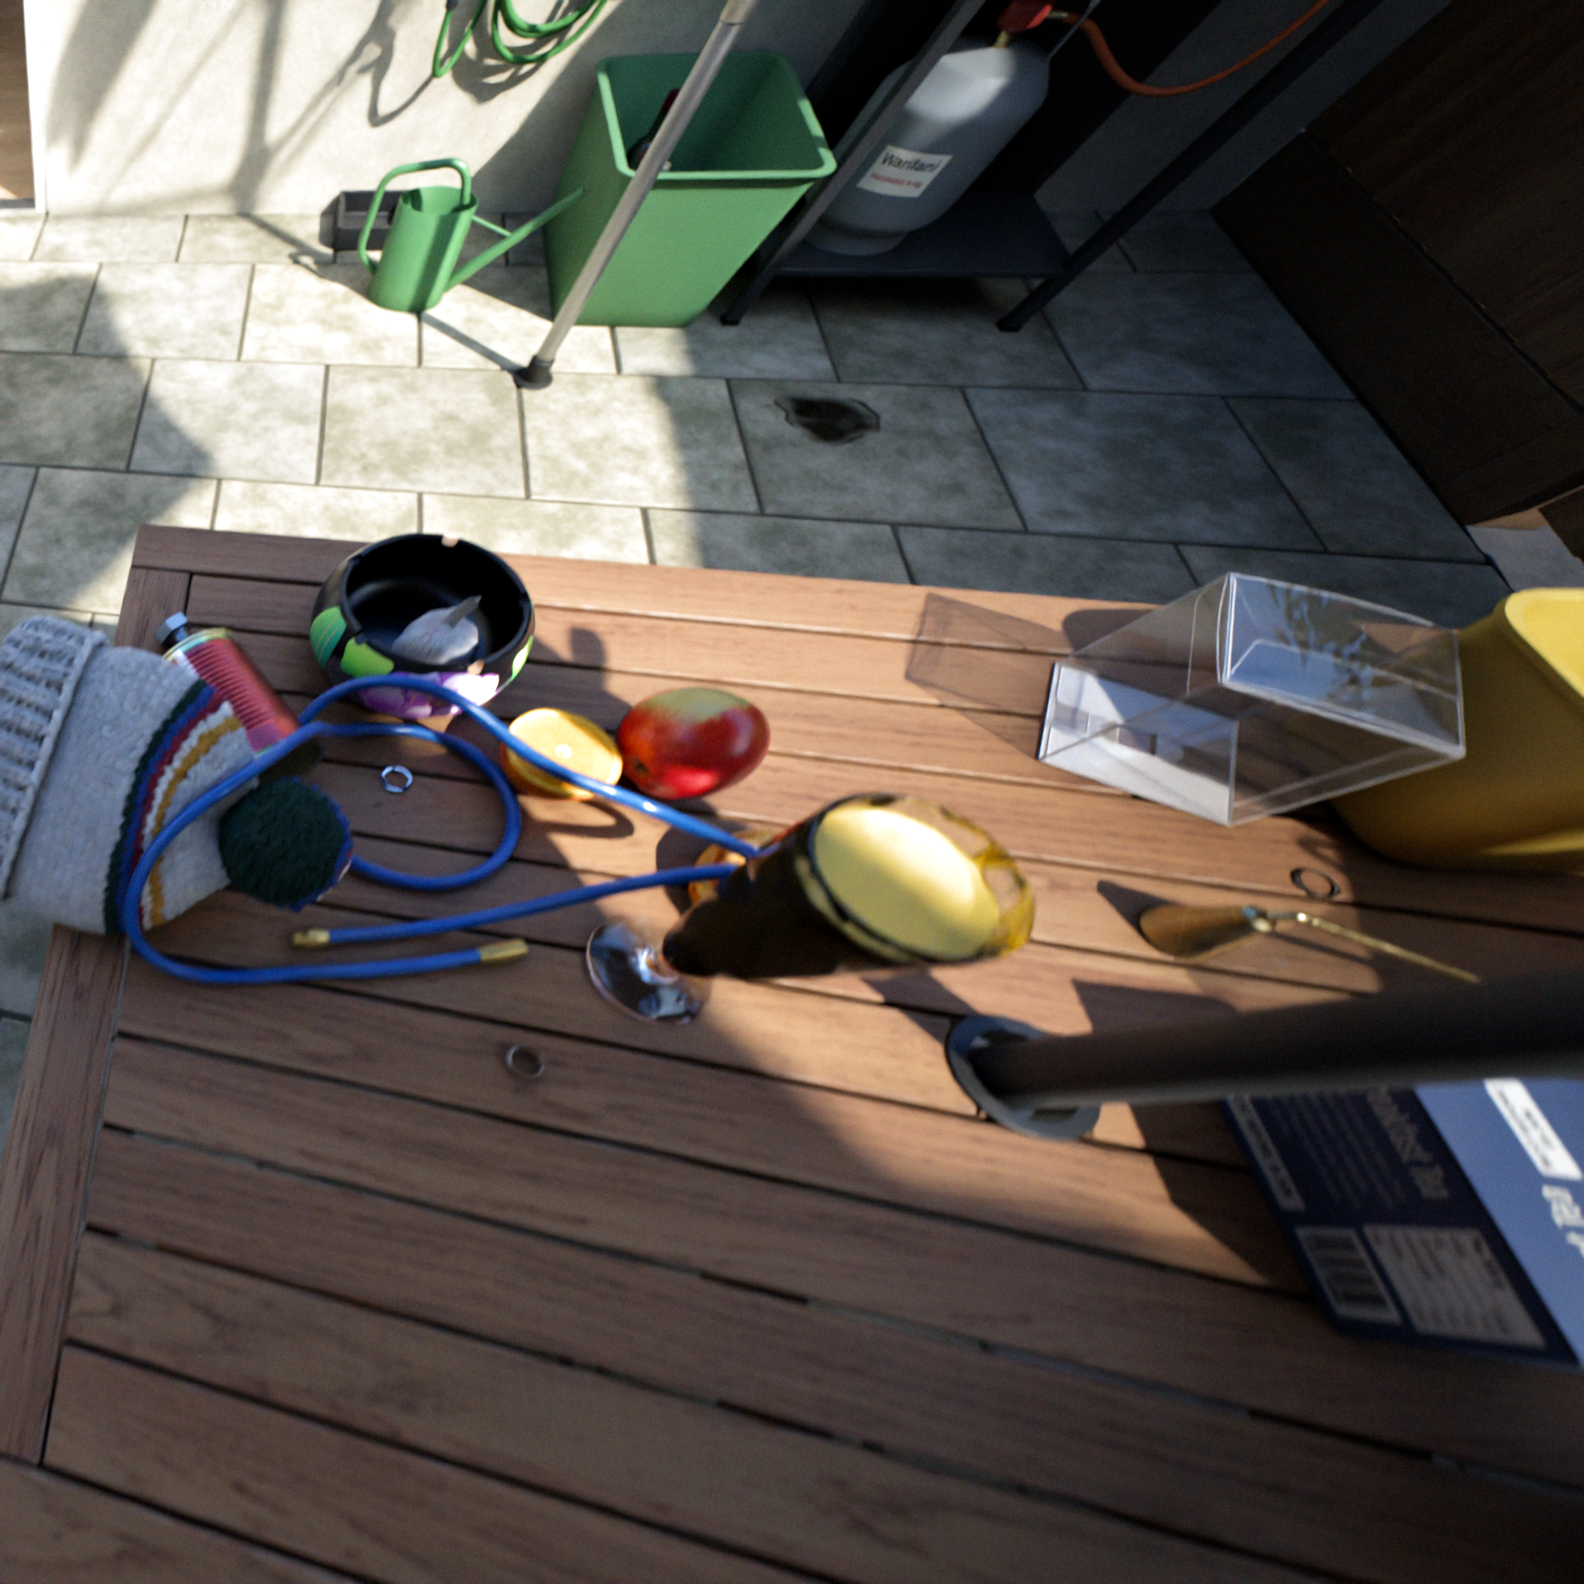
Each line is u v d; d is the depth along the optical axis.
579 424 1.686
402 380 1.817
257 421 1.812
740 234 1.591
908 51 1.539
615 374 1.751
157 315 2.045
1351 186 1.536
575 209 1.792
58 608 1.629
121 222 2.272
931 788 0.514
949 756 0.523
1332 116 1.583
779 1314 0.399
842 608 0.583
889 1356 0.387
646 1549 0.366
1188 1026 0.359
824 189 1.527
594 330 1.818
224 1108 0.476
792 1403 0.383
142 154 2.146
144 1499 0.406
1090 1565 0.347
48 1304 0.439
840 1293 0.400
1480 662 0.421
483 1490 0.382
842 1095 0.441
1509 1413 0.353
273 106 1.986
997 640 0.556
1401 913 0.455
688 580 0.611
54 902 0.498
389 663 0.528
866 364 1.667
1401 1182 0.357
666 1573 0.361
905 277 1.776
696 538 1.511
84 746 0.469
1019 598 0.570
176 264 2.141
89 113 2.090
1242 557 1.354
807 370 1.680
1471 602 1.269
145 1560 0.385
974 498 1.477
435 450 1.701
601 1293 0.412
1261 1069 0.335
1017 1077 0.422
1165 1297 0.385
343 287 2.006
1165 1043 0.364
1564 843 0.407
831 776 0.526
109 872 0.474
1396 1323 0.354
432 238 1.776
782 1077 0.452
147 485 1.757
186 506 1.713
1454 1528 0.339
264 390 1.859
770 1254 0.411
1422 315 1.416
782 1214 0.418
